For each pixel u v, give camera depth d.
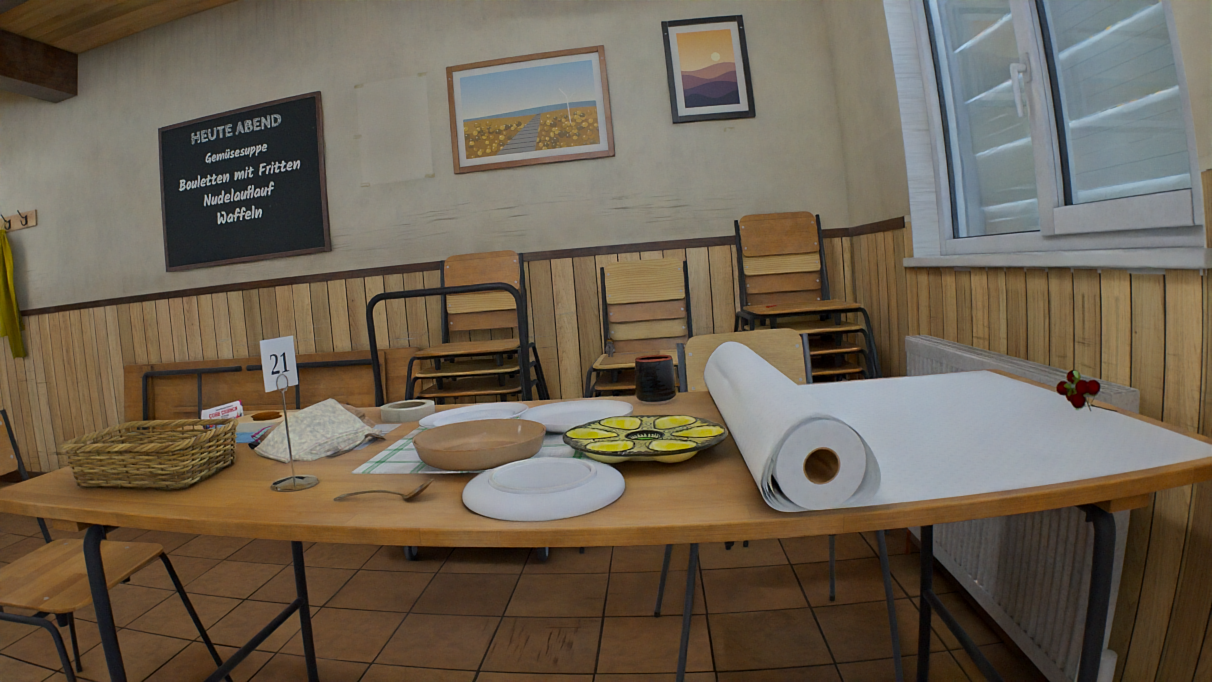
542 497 0.732
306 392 3.149
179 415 3.296
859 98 2.329
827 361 2.405
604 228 2.868
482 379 2.700
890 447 0.816
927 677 1.245
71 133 3.401
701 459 0.880
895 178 2.075
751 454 0.728
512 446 0.901
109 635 0.902
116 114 3.324
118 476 0.908
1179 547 0.769
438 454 0.905
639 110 2.796
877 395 1.134
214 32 3.163
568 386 2.955
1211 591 0.672
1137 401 0.875
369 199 3.064
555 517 0.709
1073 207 1.170
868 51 2.149
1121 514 0.891
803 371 1.688
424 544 0.715
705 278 2.803
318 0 3.037
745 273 2.614
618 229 2.857
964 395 1.040
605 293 2.746
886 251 2.243
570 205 2.888
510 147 2.903
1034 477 0.617
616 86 2.806
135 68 3.278
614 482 0.770
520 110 2.881
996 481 0.630
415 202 3.022
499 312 2.810
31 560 1.319
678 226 2.806
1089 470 0.599
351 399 3.097
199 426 1.418
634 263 2.730
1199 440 0.595
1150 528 0.856
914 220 1.973
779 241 2.586
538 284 2.944
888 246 2.217
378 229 3.067
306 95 3.058
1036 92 1.249
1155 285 0.850
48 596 1.133
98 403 3.497
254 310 3.231
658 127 2.787
